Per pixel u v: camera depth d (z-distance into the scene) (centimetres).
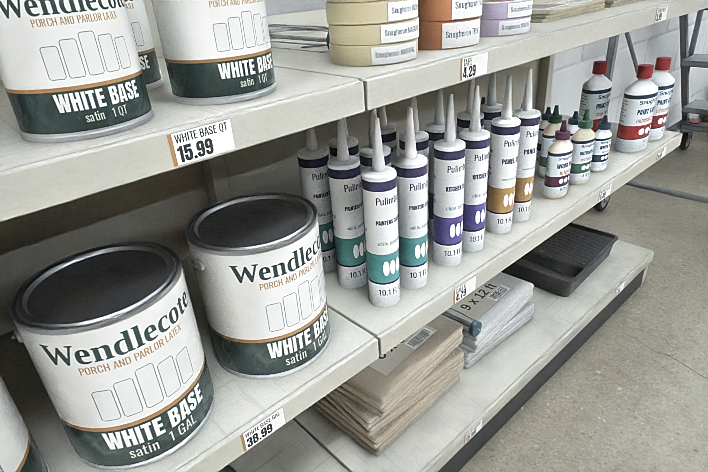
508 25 76.8
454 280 83.6
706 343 137.7
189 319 56.3
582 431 115.2
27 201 36.8
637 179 237.5
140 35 55.5
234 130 46.5
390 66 61.1
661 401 121.2
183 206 92.9
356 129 116.3
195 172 92.4
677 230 192.9
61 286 53.5
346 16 60.2
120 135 41.3
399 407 99.9
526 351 122.3
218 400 63.4
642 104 123.7
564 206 105.2
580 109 134.9
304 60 69.6
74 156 38.1
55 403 52.6
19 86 38.9
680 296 156.8
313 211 67.0
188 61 47.4
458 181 80.5
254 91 50.0
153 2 47.0
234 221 64.9
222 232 62.3
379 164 69.3
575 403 122.4
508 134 87.6
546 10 90.4
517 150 89.9
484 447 113.1
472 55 66.8
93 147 39.5
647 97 123.1
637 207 212.0
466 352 116.1
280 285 60.5
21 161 36.8
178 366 54.5
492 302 123.8
